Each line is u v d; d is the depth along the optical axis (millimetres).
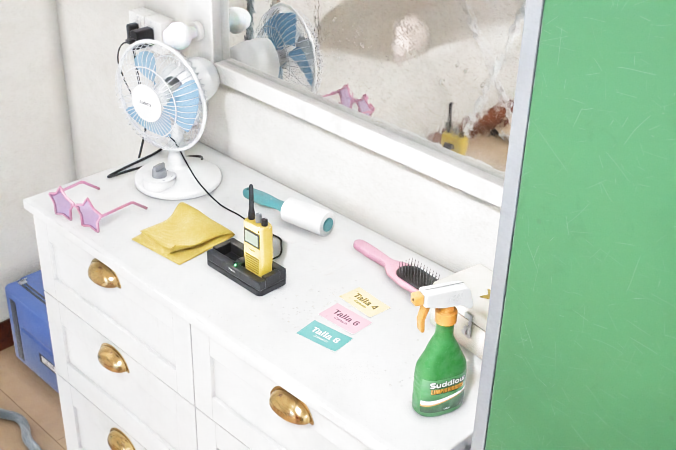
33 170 2769
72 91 2724
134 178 2190
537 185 1100
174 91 1973
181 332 1823
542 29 1026
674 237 998
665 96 952
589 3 976
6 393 2750
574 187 1065
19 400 2726
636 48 957
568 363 1157
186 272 1869
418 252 1951
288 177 2166
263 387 1684
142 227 2008
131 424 2121
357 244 1941
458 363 1503
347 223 2044
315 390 1583
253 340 1693
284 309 1774
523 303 1176
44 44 2646
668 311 1034
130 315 1966
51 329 2255
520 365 1214
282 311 1768
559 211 1091
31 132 2719
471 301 1466
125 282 1915
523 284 1165
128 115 2075
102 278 1932
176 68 2066
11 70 2605
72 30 2611
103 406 2194
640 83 966
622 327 1083
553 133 1061
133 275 1857
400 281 1833
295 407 1608
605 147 1020
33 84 2667
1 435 2605
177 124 2103
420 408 1526
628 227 1033
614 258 1060
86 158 2798
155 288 1820
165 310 1839
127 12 2396
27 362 2816
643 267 1037
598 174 1038
